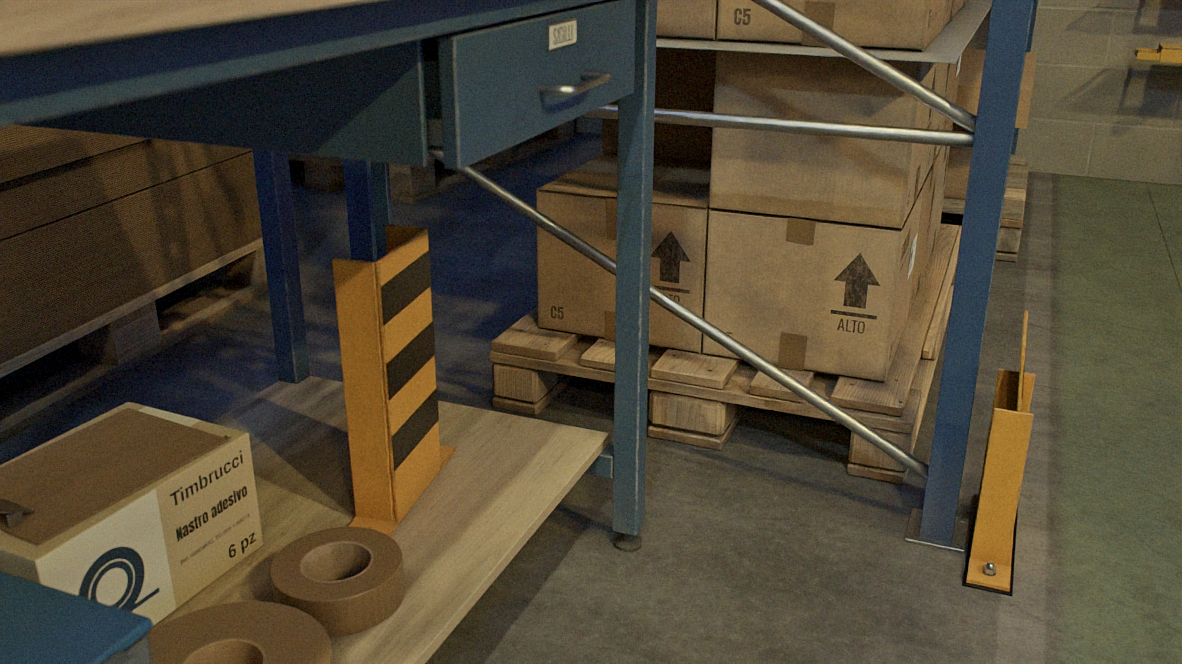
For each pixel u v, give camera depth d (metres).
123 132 1.093
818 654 1.423
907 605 1.523
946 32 1.939
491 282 2.812
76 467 1.193
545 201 2.013
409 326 1.359
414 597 1.241
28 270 1.987
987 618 1.496
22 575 1.049
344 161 1.851
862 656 1.420
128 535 1.133
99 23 0.512
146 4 0.537
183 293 2.725
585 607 1.517
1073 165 3.948
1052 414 2.097
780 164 1.817
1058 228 3.305
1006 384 1.654
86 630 0.848
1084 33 3.785
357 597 1.164
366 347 1.296
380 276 1.260
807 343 1.911
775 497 1.800
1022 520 1.735
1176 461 1.920
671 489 1.824
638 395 1.544
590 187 2.029
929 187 2.205
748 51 1.686
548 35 1.089
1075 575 1.592
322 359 2.335
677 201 1.937
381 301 1.271
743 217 1.875
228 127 1.040
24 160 1.939
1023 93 2.816
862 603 1.528
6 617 0.863
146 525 1.154
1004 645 1.441
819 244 1.840
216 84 1.027
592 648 1.433
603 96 1.258
